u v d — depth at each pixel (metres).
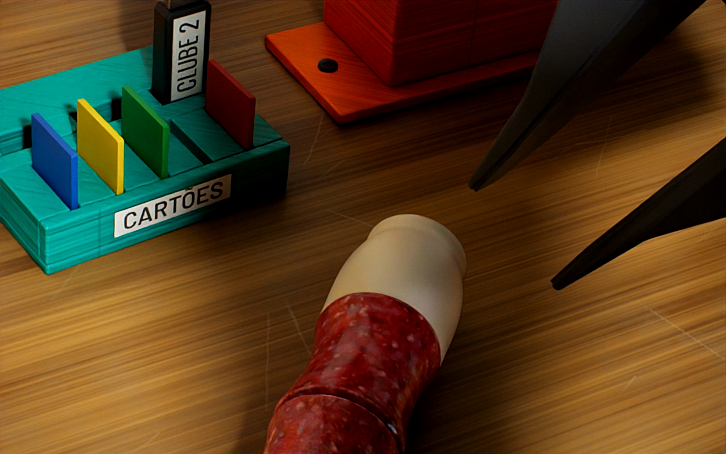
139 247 0.554
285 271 0.551
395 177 0.592
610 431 0.510
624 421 0.514
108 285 0.539
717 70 0.658
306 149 0.600
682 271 0.568
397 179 0.591
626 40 0.424
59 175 0.537
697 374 0.532
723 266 0.571
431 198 0.585
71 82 0.586
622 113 0.632
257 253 0.557
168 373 0.513
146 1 0.661
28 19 0.645
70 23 0.645
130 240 0.552
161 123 0.542
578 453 0.502
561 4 0.415
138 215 0.547
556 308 0.549
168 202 0.551
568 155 0.610
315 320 0.535
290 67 0.631
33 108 0.573
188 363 0.516
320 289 0.546
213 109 0.577
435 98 0.626
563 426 0.510
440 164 0.600
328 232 0.567
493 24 0.629
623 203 0.592
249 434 0.497
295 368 0.519
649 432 0.511
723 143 0.404
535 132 0.433
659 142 0.620
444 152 0.605
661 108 0.636
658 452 0.505
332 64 0.627
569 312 0.548
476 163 0.602
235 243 0.559
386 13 0.610
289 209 0.575
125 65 0.596
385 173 0.593
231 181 0.563
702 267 0.570
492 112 0.626
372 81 0.625
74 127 0.567
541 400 0.517
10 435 0.489
